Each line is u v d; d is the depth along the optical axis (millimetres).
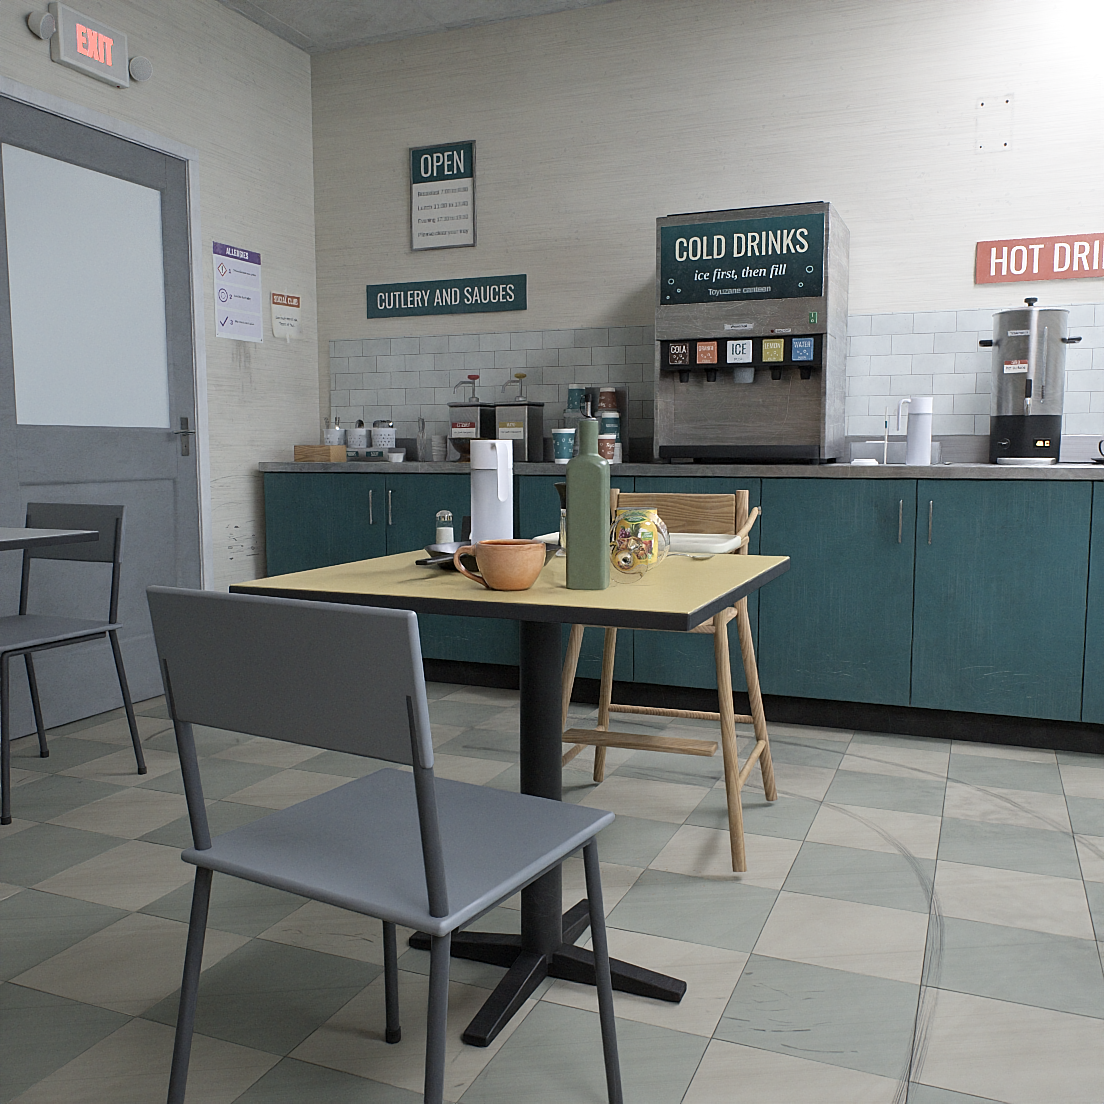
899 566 3353
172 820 2683
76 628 2887
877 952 1976
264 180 4460
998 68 3665
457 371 4580
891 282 3866
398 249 4644
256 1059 1635
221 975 1894
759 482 3501
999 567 3239
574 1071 1601
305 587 1599
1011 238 3700
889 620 3381
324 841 1322
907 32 3766
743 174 4035
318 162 4759
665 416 3759
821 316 3440
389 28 4428
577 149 4282
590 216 4288
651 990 1807
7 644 2654
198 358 4113
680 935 2046
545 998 1813
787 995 1822
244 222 4352
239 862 1256
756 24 3964
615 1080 1462
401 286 4644
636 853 2460
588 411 1563
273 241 4531
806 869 2365
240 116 4305
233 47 4251
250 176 4376
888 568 3367
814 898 2213
